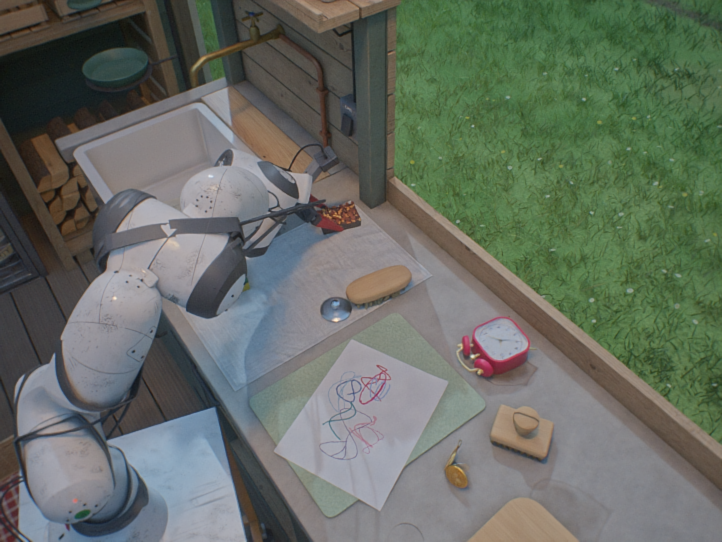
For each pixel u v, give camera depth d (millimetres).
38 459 837
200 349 1268
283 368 1232
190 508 1171
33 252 2543
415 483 1065
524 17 4821
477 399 1168
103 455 871
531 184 3458
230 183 875
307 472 1079
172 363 2325
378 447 1107
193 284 812
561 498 1040
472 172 3525
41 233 2827
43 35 2054
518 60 4278
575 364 1220
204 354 1260
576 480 1061
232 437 1962
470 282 1372
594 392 1176
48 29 2082
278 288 1373
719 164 3480
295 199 1209
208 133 1909
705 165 3527
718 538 988
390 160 1475
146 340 806
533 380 1198
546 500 1039
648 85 4058
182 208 880
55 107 2706
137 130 1822
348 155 1625
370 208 1541
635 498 1037
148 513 1097
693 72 4171
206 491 1193
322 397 1179
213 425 1288
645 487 1049
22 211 2894
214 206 863
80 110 2660
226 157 1213
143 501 1068
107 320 763
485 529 990
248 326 1303
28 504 1183
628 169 3476
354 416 1150
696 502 1029
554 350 1244
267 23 1669
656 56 4349
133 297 774
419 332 1283
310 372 1219
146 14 2209
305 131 1776
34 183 2485
